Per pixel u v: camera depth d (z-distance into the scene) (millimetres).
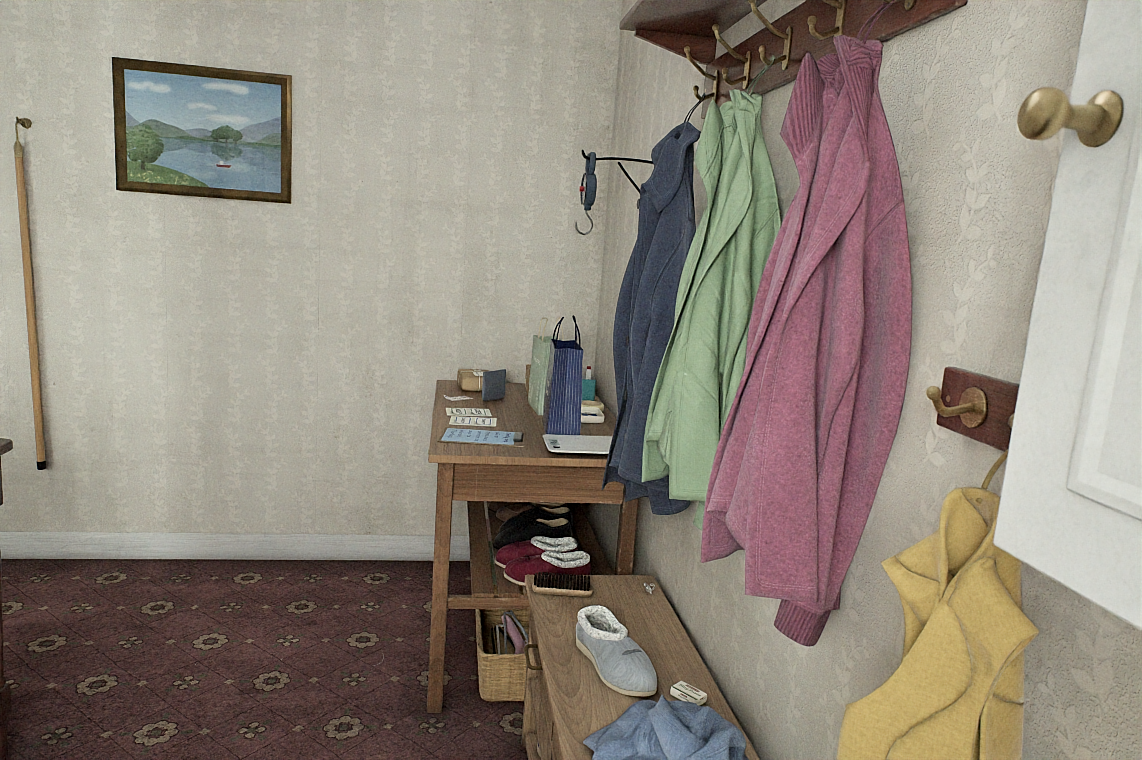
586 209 2266
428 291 3029
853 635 1125
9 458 2930
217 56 2786
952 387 904
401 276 3005
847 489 1106
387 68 2868
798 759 1278
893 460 1044
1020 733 748
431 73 2892
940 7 961
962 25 944
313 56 2828
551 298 3099
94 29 2721
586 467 2148
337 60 2841
